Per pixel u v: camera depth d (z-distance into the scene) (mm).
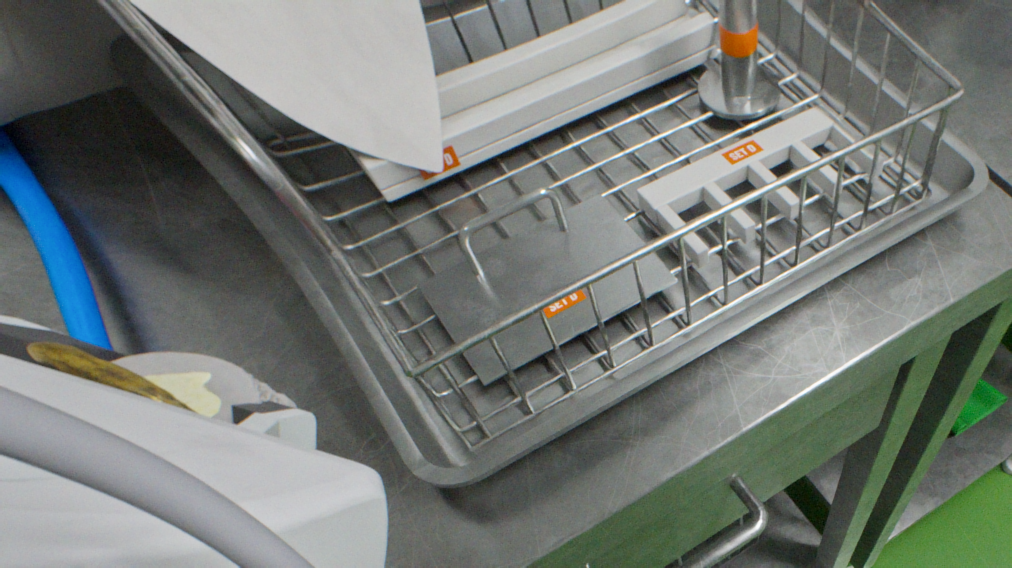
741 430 354
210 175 407
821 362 370
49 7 374
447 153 393
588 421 353
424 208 406
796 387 364
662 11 442
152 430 155
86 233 385
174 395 211
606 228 387
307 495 147
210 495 93
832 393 385
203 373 215
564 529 330
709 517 492
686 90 452
